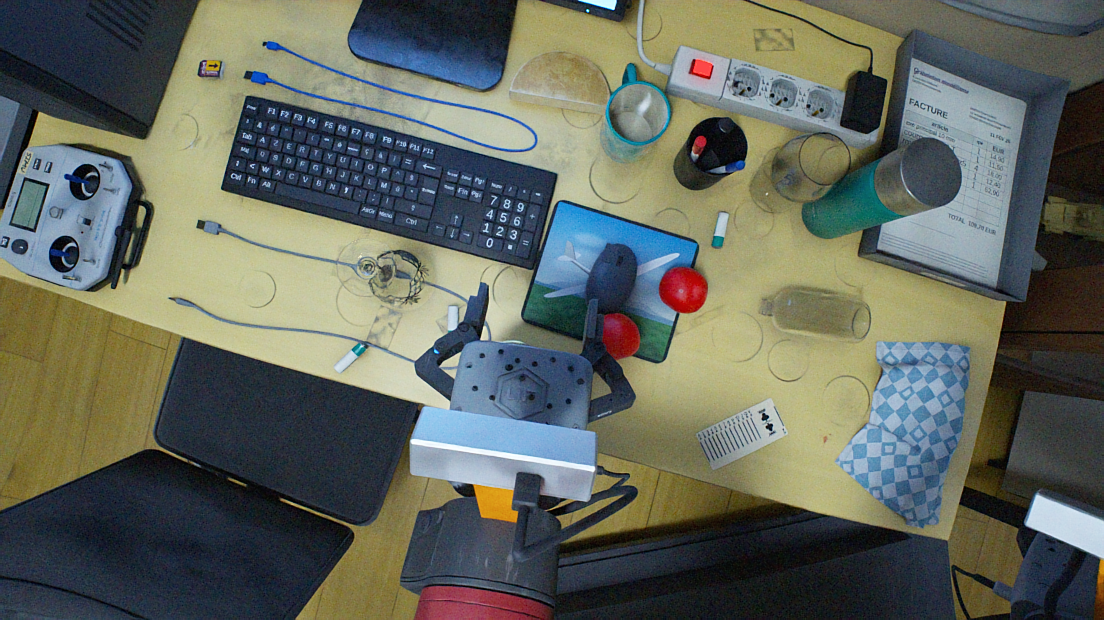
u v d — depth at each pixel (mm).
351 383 807
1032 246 773
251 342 809
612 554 1401
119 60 707
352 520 1091
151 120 809
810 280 819
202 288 812
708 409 810
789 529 1394
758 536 1393
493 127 826
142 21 725
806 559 1321
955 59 810
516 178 805
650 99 764
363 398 1092
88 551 707
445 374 447
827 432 809
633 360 812
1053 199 1047
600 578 1385
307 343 809
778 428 808
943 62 827
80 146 820
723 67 792
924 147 586
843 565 1291
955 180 585
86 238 768
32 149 773
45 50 603
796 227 823
